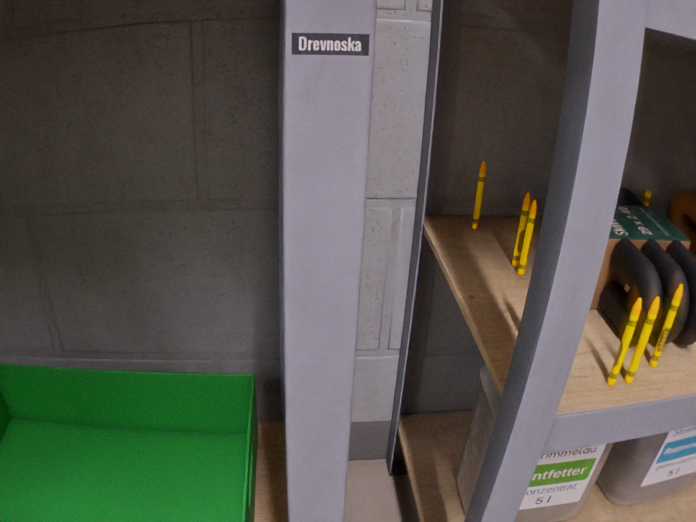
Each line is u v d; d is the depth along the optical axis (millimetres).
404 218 814
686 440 717
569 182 368
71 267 806
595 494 810
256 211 790
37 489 712
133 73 685
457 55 704
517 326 583
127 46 667
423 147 754
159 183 759
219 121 727
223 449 820
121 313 850
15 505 679
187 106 713
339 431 370
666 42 709
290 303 321
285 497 759
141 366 899
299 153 281
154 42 669
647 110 760
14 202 748
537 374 436
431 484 845
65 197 754
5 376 787
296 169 284
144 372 790
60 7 631
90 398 810
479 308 611
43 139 711
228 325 875
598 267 394
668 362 528
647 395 486
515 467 489
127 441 817
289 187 289
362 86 267
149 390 805
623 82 329
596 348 551
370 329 899
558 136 380
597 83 329
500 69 721
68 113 699
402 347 903
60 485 726
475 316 598
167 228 791
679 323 509
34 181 738
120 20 652
